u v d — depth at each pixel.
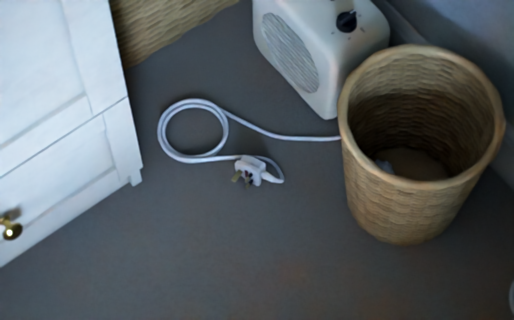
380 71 1.660
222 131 1.875
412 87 1.708
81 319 1.717
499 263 1.749
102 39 1.413
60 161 1.589
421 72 1.677
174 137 1.871
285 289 1.736
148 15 1.846
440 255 1.758
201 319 1.715
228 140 1.866
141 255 1.768
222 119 1.878
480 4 1.596
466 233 1.776
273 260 1.760
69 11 1.322
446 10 1.691
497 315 1.707
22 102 1.415
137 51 1.908
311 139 1.858
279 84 1.917
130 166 1.722
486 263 1.750
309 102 1.865
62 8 1.317
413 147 1.844
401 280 1.739
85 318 1.718
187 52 1.953
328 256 1.762
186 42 1.963
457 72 1.640
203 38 1.967
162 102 1.904
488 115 1.624
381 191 1.588
